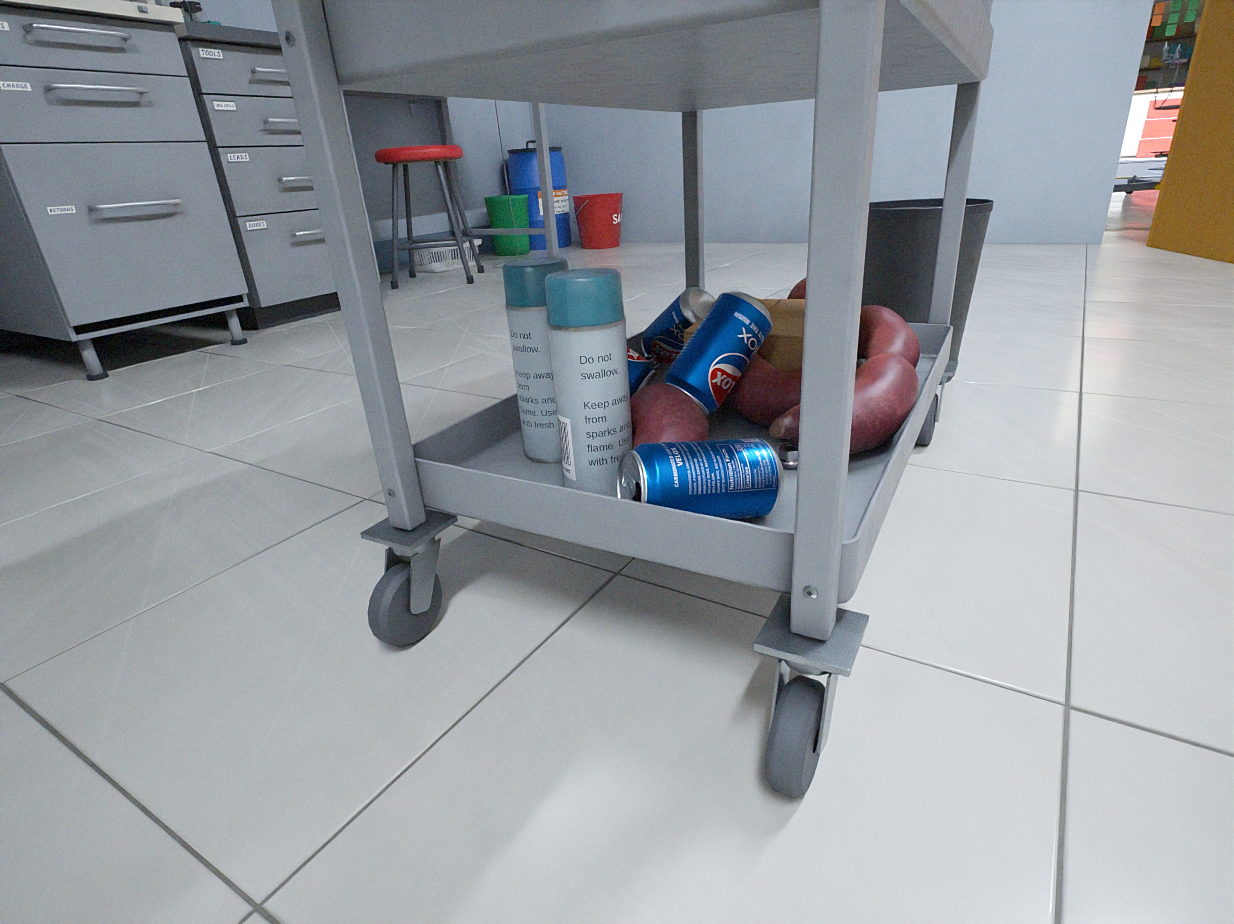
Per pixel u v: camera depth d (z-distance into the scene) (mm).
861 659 569
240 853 437
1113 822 422
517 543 784
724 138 3226
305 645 631
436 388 1371
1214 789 439
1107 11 2370
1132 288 1843
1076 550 700
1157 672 535
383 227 3061
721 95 747
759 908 386
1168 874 390
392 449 560
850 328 345
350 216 492
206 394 1432
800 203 3153
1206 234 2190
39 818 473
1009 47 2547
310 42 446
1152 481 825
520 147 3713
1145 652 556
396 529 597
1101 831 417
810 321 352
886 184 2936
